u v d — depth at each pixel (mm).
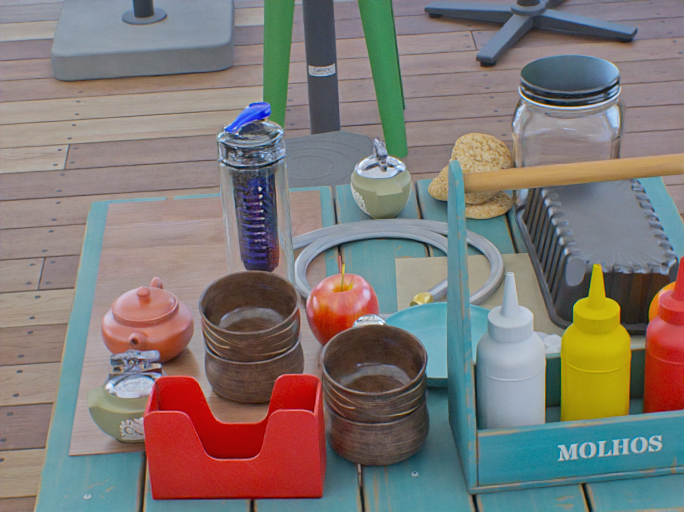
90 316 1911
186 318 1809
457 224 1501
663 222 2036
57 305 3453
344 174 2864
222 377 1721
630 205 1913
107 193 3887
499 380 1577
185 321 1805
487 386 1589
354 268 1976
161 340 1781
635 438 1579
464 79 4350
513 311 1568
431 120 4146
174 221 2097
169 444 1578
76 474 1651
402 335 1651
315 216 2090
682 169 1517
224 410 1730
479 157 2043
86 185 3926
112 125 4211
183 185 3900
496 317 1574
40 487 1636
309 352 1818
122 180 3939
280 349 1709
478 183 1505
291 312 1758
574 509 1564
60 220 3780
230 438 1642
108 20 4626
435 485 1606
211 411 1632
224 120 4203
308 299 1800
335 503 1590
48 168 4014
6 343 3334
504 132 4062
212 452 1651
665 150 3933
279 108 3909
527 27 4561
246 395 1720
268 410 1625
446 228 2023
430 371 1770
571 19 4549
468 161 2040
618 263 1799
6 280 3553
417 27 4677
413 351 1648
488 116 4149
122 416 1652
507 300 1565
